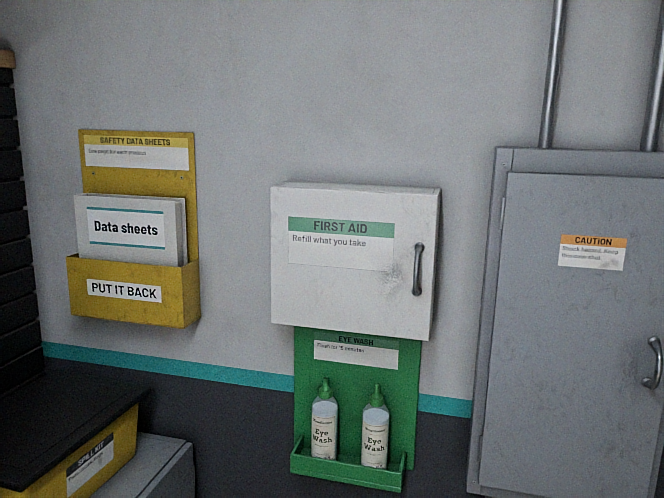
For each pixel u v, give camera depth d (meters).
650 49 0.982
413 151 1.125
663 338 0.978
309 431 1.324
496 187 1.018
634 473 1.045
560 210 0.975
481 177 1.103
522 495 1.140
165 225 1.232
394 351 1.223
